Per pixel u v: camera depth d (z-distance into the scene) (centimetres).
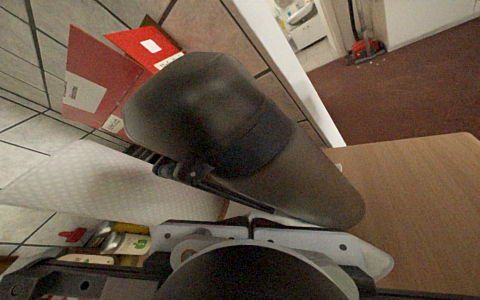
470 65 101.4
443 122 86.8
